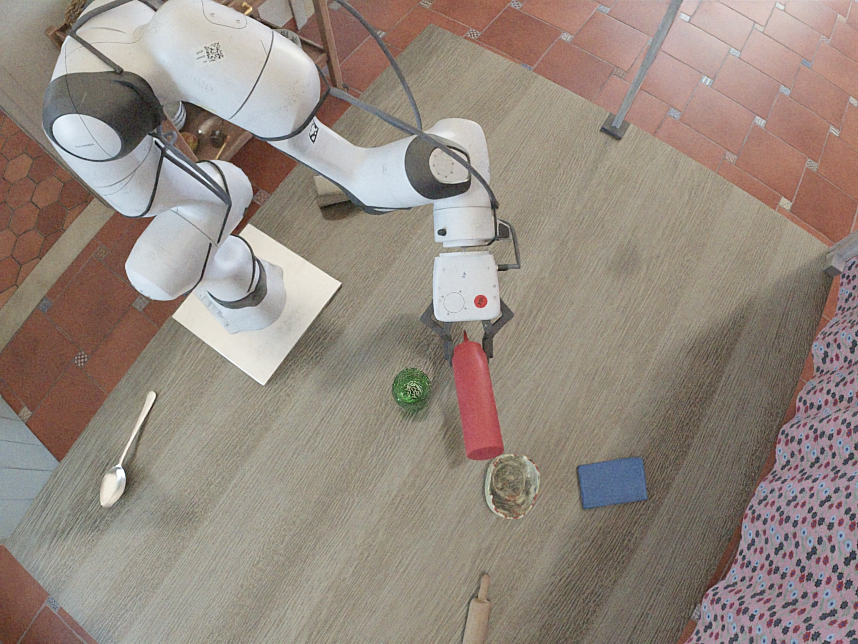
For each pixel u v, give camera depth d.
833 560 0.681
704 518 0.974
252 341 1.078
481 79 1.295
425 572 0.954
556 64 2.193
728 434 1.023
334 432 1.034
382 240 1.157
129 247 1.941
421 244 1.154
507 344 1.085
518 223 1.168
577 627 0.920
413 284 1.126
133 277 0.723
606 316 1.101
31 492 1.376
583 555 0.959
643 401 1.046
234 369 1.073
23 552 0.956
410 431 1.033
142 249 0.719
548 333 1.091
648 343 1.083
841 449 0.808
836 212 1.978
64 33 1.294
